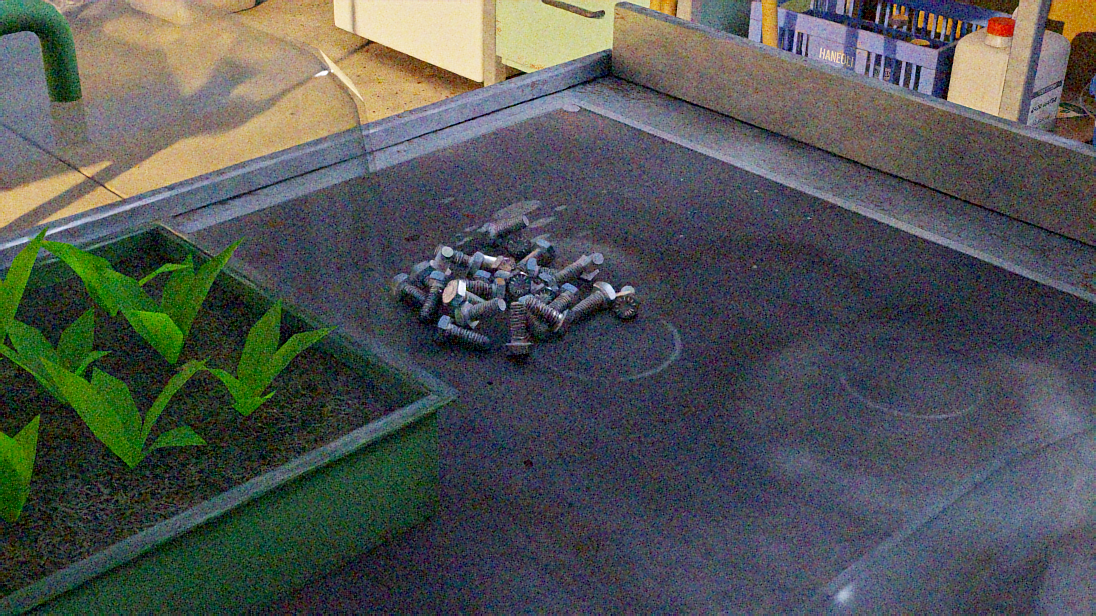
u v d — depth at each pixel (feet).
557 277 2.338
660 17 3.202
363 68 11.045
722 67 3.112
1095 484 1.922
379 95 10.538
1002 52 7.790
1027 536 1.819
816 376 2.150
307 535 1.673
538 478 1.906
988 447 1.994
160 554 1.521
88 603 1.476
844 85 2.895
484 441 1.980
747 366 2.171
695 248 2.521
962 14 8.932
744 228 2.597
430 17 10.572
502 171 2.800
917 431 2.025
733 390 2.110
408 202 2.664
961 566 1.763
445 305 2.313
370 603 1.680
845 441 1.999
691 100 3.210
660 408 2.063
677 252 2.505
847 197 2.790
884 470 1.940
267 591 1.659
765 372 2.157
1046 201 2.652
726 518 1.838
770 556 1.773
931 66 8.136
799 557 1.772
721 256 2.495
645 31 3.242
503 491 1.879
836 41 8.524
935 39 9.136
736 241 2.549
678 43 3.182
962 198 2.781
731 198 2.711
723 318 2.301
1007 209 2.717
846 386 2.127
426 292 2.356
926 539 1.809
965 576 1.747
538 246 2.430
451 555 1.761
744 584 1.725
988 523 1.841
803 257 2.499
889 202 2.774
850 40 8.453
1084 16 9.186
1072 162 2.588
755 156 2.961
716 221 2.620
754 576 1.738
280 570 1.662
